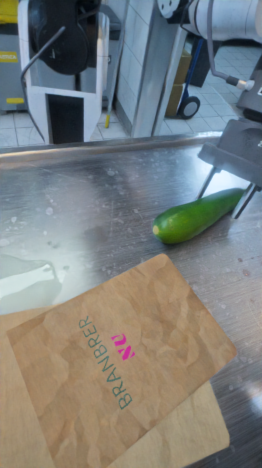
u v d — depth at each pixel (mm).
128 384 249
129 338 273
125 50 1685
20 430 218
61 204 363
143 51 1453
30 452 211
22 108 1821
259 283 344
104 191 391
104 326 276
